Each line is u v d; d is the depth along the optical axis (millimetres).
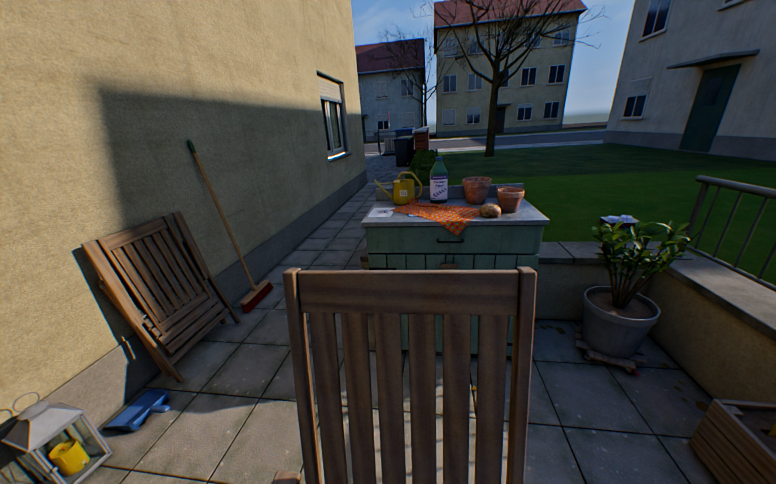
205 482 1196
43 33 1260
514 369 471
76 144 1376
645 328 1450
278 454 1280
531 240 1349
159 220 1764
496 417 486
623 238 1517
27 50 1210
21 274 1192
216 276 2254
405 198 1657
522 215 1369
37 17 1241
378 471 1192
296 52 3595
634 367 1502
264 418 1447
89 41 1429
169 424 1450
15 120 1175
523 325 441
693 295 1495
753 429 995
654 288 1759
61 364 1320
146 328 1603
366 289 471
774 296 1308
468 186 1546
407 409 1443
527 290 430
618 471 1138
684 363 1550
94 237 1449
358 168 6574
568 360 1664
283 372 1717
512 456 490
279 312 2294
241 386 1641
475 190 1542
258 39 2813
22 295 1195
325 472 554
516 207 1400
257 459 1267
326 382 515
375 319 480
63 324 1327
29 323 1215
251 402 1539
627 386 1484
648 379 1515
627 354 1540
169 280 1759
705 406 1358
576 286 1882
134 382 1631
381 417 514
